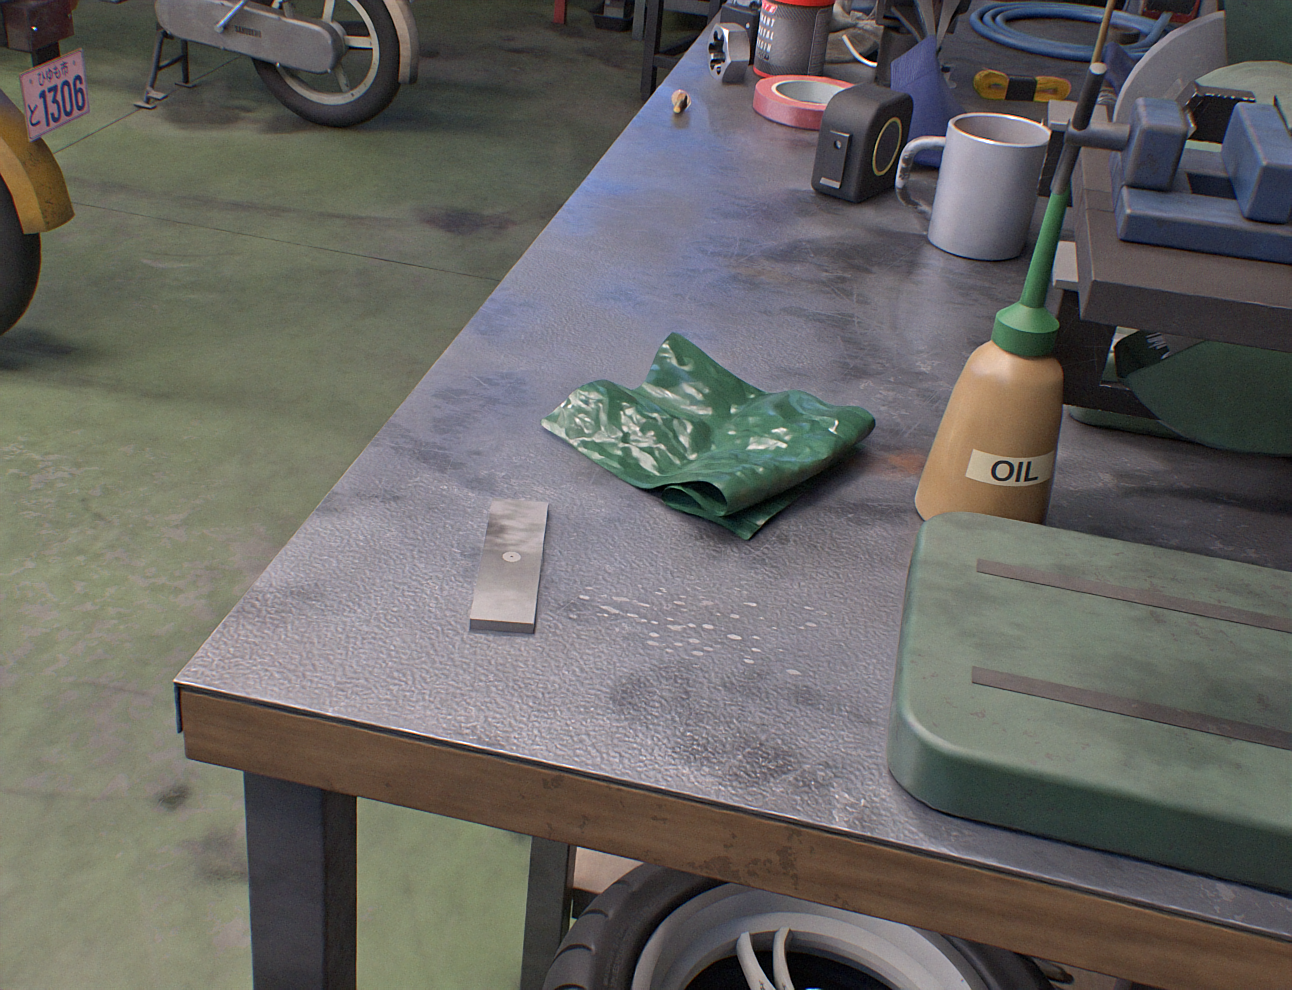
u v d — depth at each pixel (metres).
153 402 2.595
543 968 1.541
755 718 0.662
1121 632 0.685
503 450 0.847
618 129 4.170
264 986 0.743
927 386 0.969
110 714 1.897
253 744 0.657
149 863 1.691
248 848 0.698
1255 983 0.598
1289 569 0.813
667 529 0.791
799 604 0.742
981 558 0.728
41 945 1.584
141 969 1.567
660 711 0.660
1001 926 0.613
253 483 2.398
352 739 0.643
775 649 0.707
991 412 0.772
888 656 0.711
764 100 1.442
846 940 1.208
